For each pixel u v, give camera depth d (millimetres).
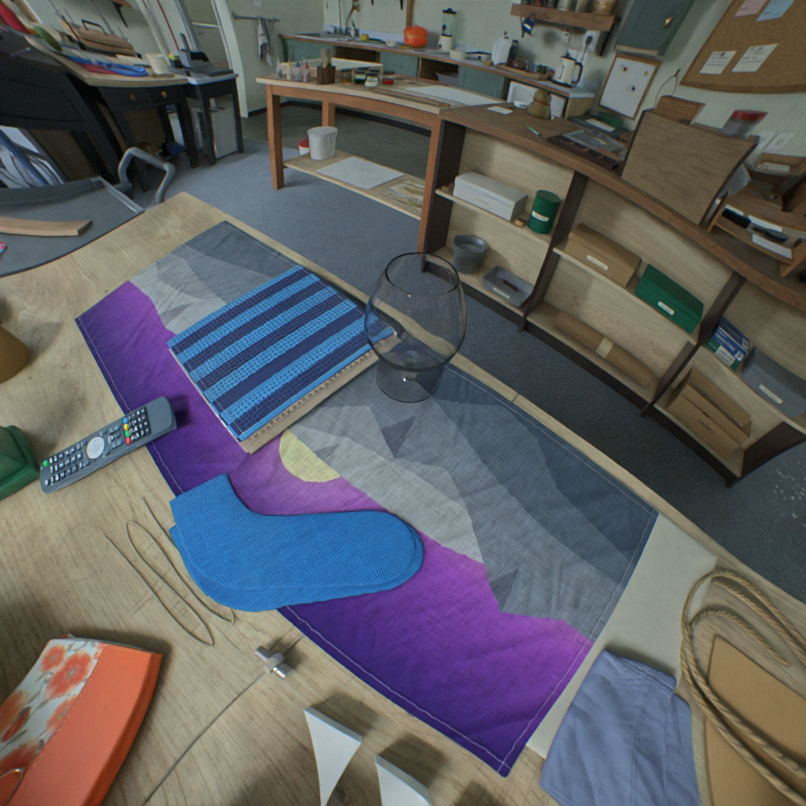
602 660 316
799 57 1938
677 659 324
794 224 855
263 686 292
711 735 287
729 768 278
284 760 255
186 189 2528
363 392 492
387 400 489
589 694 295
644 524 421
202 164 2830
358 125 3480
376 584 361
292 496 408
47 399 432
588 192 1351
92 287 573
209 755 250
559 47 2472
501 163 1512
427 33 2817
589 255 1393
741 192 1949
